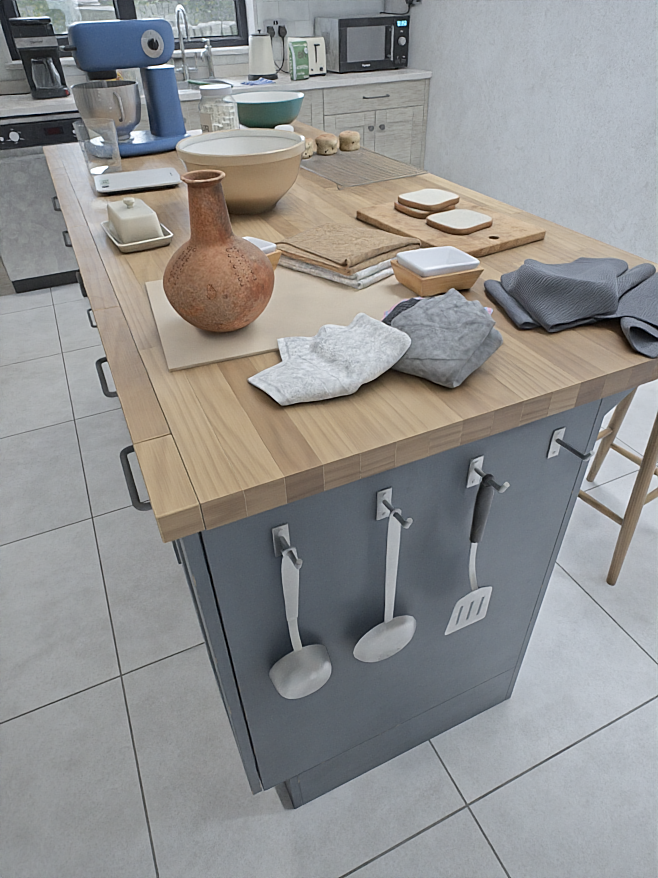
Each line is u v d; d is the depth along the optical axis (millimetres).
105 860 1107
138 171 1601
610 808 1154
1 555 1724
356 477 651
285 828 1142
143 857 1109
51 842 1133
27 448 2134
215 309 772
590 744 1252
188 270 763
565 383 729
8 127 2759
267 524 662
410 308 784
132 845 1126
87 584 1630
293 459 624
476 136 3280
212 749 1265
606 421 2171
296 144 1234
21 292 3269
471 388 725
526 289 861
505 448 775
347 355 739
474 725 1291
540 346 805
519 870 1077
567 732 1273
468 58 3165
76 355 2681
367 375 708
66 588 1621
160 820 1158
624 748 1244
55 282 3315
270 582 723
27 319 2998
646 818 1139
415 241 1044
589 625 1484
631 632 1465
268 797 1186
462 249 1060
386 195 1414
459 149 3445
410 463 709
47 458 2084
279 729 949
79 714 1335
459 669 1122
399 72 3485
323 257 999
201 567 657
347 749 1110
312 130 2101
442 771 1217
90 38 1656
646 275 936
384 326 760
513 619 1098
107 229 1242
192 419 688
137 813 1169
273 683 812
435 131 3605
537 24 2693
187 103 3038
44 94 2936
